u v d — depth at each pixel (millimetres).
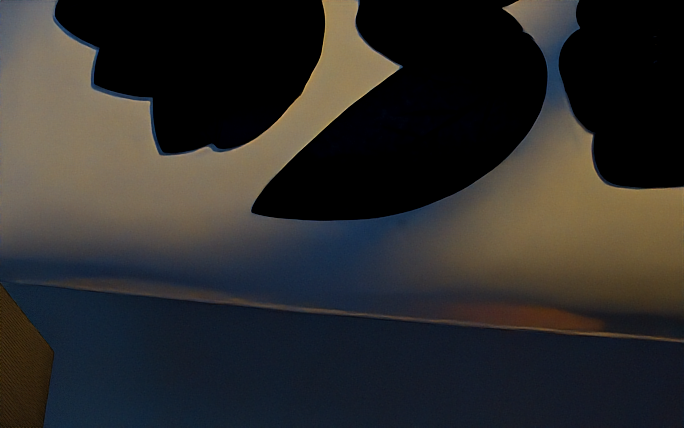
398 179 160
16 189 162
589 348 223
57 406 223
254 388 223
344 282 171
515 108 156
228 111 155
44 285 175
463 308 175
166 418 225
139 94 155
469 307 175
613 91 156
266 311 218
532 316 177
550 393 226
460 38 153
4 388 87
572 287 171
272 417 226
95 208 163
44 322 217
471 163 160
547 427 229
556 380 225
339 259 168
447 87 155
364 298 174
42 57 154
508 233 165
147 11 150
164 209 163
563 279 170
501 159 159
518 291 172
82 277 172
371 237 165
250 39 152
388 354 222
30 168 160
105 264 170
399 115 156
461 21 152
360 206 162
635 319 177
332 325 220
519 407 227
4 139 159
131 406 224
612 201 163
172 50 152
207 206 162
